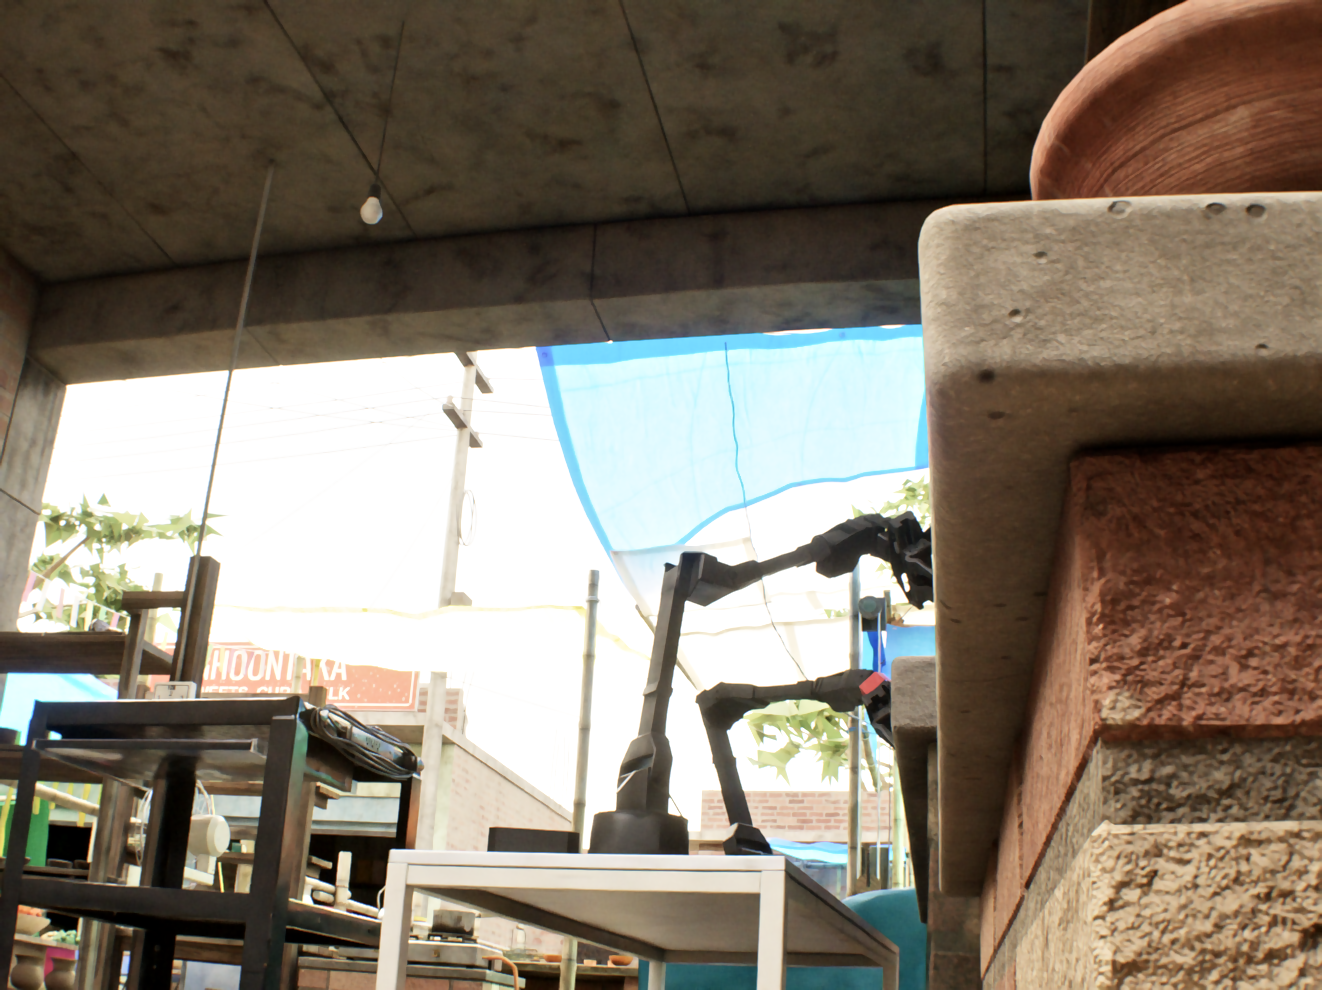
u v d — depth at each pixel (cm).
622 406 521.1
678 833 169.2
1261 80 32.3
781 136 399.6
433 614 586.2
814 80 374.3
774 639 705.8
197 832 376.2
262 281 476.5
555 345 470.4
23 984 374.2
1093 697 26.6
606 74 379.1
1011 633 41.3
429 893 163.7
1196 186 34.0
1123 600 26.9
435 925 551.1
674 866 146.8
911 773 127.1
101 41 372.4
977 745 55.4
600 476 553.8
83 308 494.8
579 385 519.0
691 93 384.1
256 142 417.2
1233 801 25.2
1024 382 27.0
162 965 314.2
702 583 183.8
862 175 414.3
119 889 259.2
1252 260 26.5
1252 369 25.8
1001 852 66.6
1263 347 25.8
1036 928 40.3
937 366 27.7
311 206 449.9
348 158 423.5
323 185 438.1
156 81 389.6
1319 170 31.9
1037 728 41.2
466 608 582.1
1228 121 33.0
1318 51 31.5
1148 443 28.4
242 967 244.4
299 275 473.2
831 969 312.5
